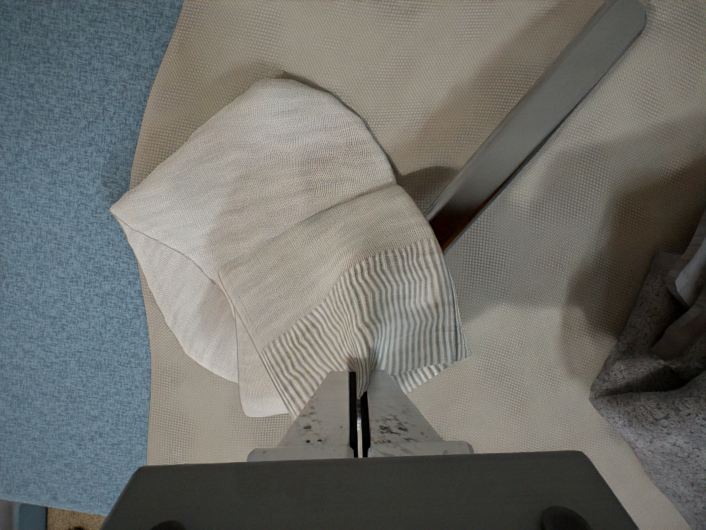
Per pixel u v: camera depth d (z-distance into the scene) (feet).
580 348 0.554
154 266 0.529
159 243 0.523
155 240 0.508
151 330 0.549
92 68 0.503
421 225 0.431
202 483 0.180
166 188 0.480
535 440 0.575
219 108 0.502
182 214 0.496
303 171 0.506
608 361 0.533
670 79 0.503
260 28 0.494
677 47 0.498
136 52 0.500
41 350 0.557
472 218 0.470
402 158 0.517
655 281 0.506
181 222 0.500
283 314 0.445
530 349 0.554
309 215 0.510
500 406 0.567
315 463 0.189
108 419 0.572
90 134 0.514
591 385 0.563
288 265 0.458
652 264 0.526
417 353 0.400
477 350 0.555
